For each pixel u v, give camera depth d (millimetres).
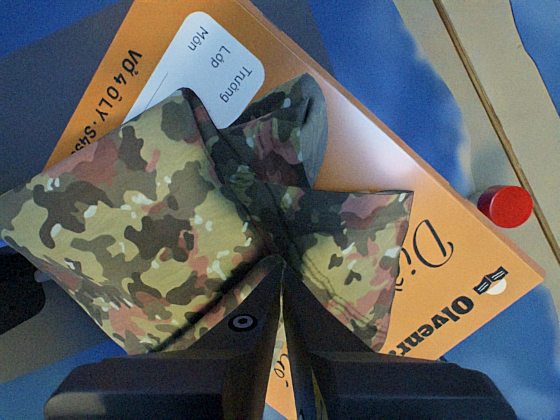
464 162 235
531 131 233
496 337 255
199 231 139
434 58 225
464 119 231
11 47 225
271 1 217
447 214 138
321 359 55
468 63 229
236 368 53
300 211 126
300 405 81
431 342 157
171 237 140
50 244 139
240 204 131
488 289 145
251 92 134
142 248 141
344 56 224
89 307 173
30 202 135
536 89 228
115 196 137
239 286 134
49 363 257
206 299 146
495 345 256
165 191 133
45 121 229
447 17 224
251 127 116
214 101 137
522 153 235
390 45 223
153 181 133
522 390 262
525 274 141
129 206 138
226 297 136
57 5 220
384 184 137
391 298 148
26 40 224
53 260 147
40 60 223
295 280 105
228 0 125
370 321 146
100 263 141
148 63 135
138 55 135
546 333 255
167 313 152
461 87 228
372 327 146
